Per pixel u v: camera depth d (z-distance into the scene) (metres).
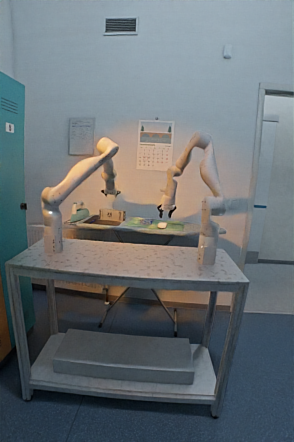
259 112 1.754
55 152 2.008
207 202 1.054
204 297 2.132
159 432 1.039
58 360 1.159
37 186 2.089
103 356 1.214
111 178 1.576
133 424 1.067
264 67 1.692
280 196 3.177
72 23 1.773
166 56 1.756
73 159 2.004
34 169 2.060
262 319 1.991
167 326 1.883
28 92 1.925
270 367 1.448
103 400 1.181
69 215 2.110
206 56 1.724
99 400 1.179
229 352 1.025
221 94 1.772
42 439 0.989
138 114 1.874
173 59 1.755
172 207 1.634
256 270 3.103
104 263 1.061
